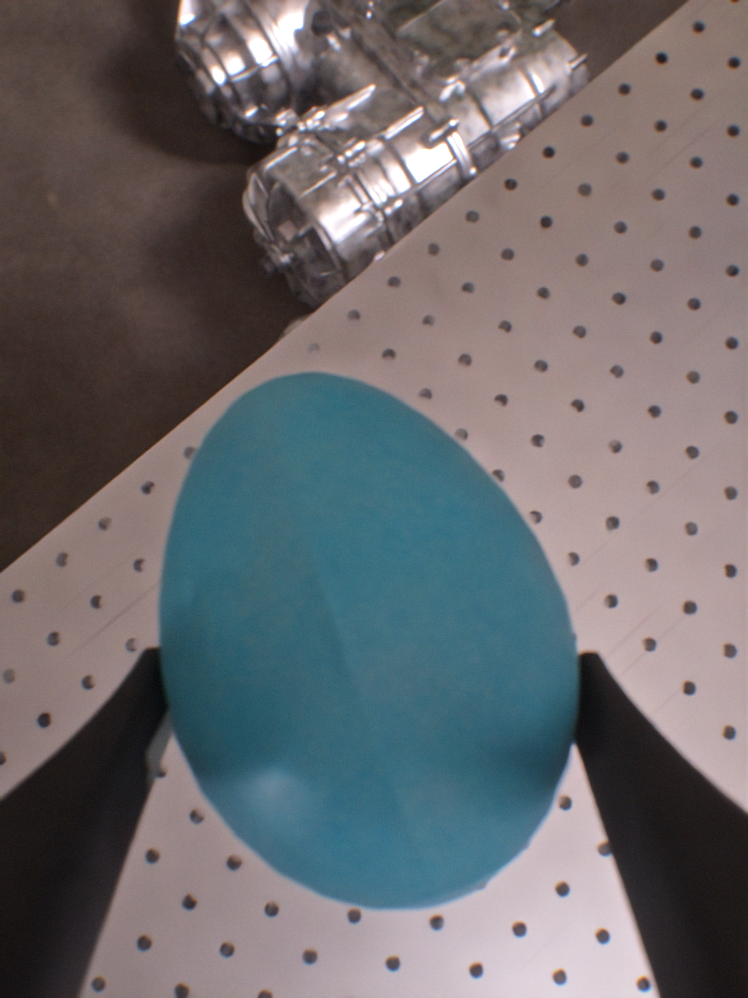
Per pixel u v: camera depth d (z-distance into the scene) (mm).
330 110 1048
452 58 1044
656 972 91
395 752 98
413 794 99
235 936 369
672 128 419
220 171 1306
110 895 100
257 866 373
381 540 103
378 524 104
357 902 111
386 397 125
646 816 96
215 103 1143
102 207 1298
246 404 123
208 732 106
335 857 103
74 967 88
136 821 111
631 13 1339
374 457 111
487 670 101
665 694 383
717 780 378
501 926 370
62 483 1241
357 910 382
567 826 375
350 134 1034
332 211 1016
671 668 384
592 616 387
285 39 1082
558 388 402
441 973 367
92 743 105
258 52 1087
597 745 115
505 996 366
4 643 386
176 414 1255
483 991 366
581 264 421
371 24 1065
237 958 368
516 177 416
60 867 88
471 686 100
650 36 426
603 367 403
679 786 98
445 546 105
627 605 388
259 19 1067
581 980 367
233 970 367
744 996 75
